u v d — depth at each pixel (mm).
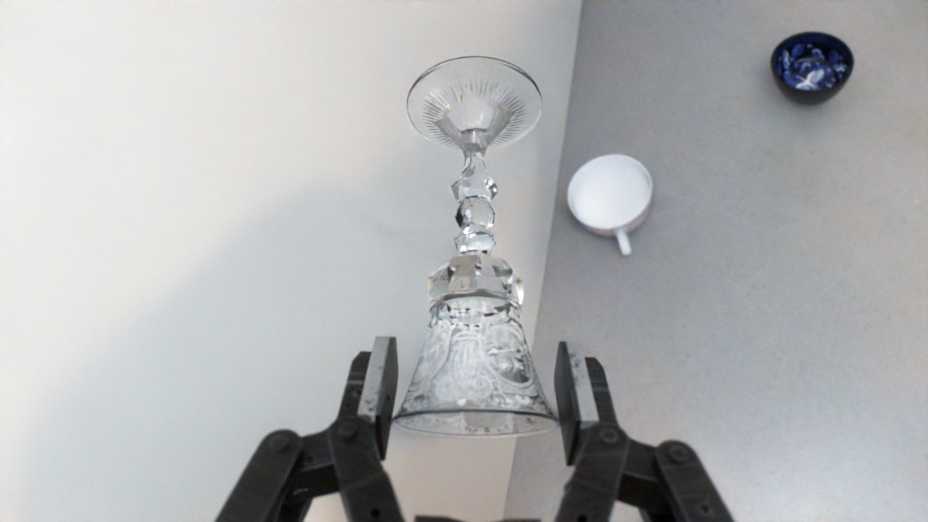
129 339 203
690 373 530
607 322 591
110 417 195
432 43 407
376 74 345
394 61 363
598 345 585
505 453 553
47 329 174
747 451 477
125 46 197
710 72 657
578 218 593
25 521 164
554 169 680
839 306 489
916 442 413
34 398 170
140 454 206
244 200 254
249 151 256
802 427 463
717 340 531
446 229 432
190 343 228
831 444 446
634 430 532
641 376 551
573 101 735
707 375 521
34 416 169
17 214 165
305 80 288
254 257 260
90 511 185
